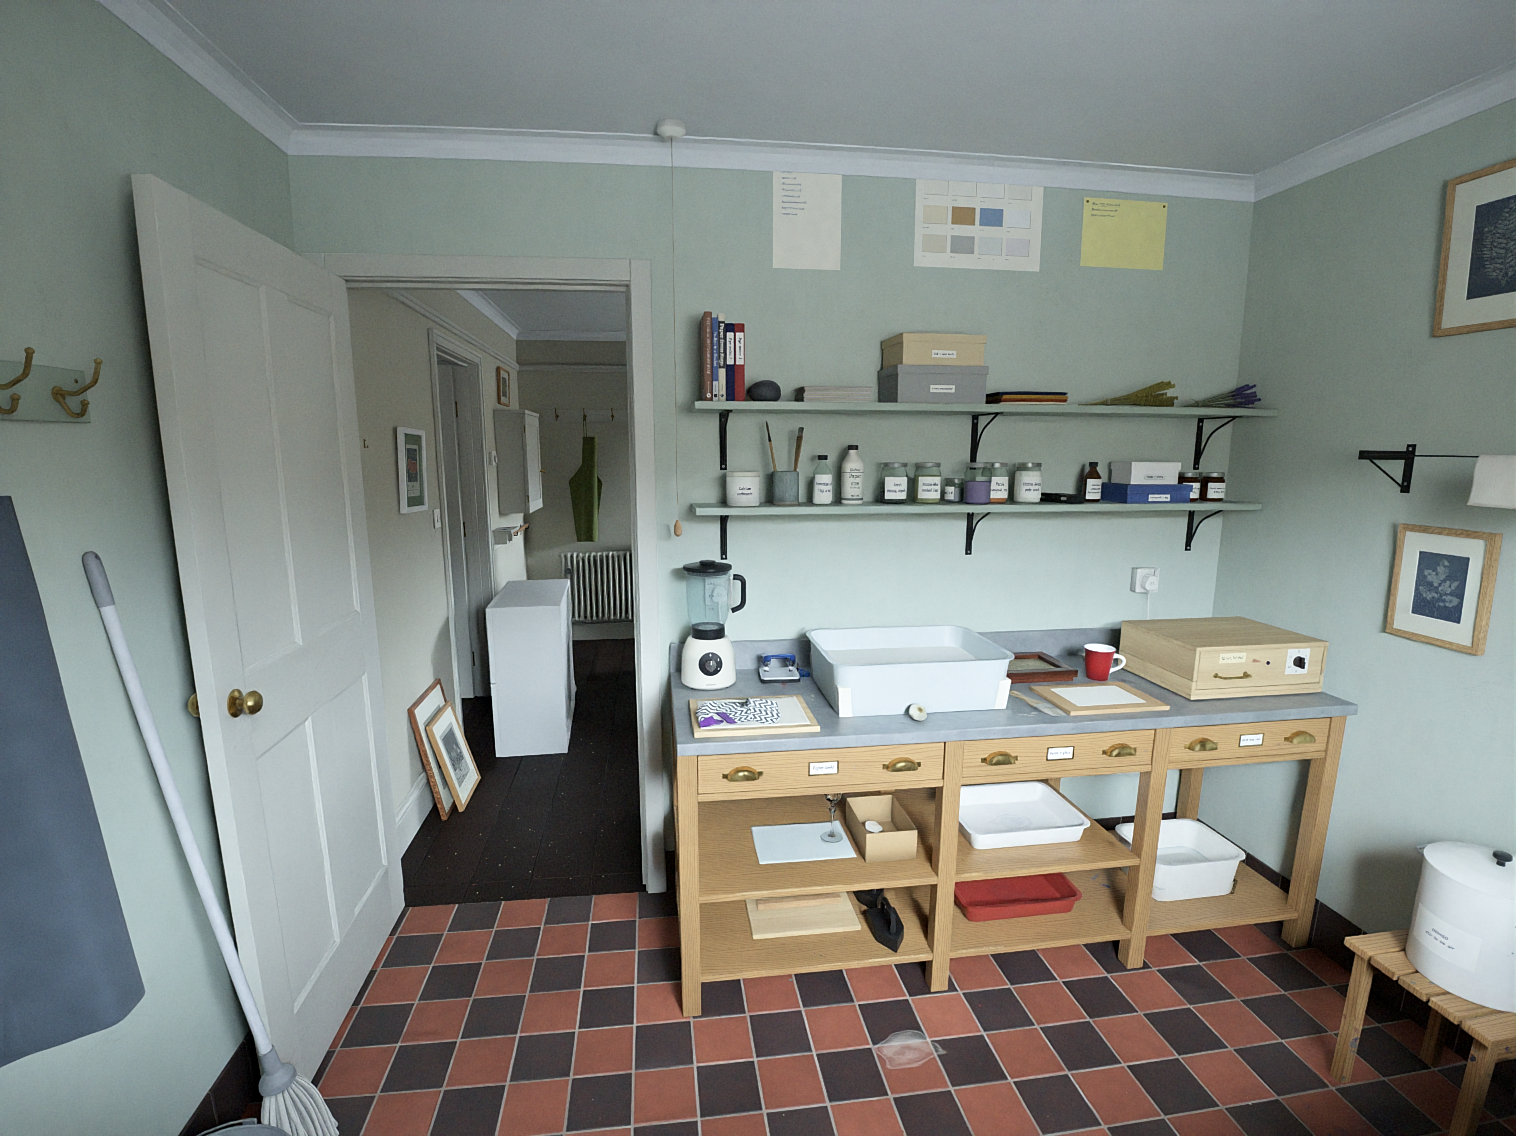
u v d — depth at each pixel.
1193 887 2.223
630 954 2.185
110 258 1.299
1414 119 1.797
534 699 3.588
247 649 1.526
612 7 1.426
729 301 2.194
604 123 1.953
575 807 3.099
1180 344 2.402
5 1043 0.987
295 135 1.944
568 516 5.686
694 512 2.159
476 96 1.789
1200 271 2.365
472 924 2.319
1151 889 2.060
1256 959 2.128
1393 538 1.925
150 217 1.234
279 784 1.640
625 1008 1.968
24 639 0.988
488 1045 1.836
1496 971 1.402
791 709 1.955
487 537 4.343
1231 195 2.326
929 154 2.146
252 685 1.526
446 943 2.226
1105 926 2.114
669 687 2.386
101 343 1.278
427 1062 1.779
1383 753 1.964
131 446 1.355
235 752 1.454
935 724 1.889
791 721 1.868
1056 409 2.158
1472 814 1.732
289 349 1.716
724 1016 1.944
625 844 2.806
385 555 2.686
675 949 2.208
